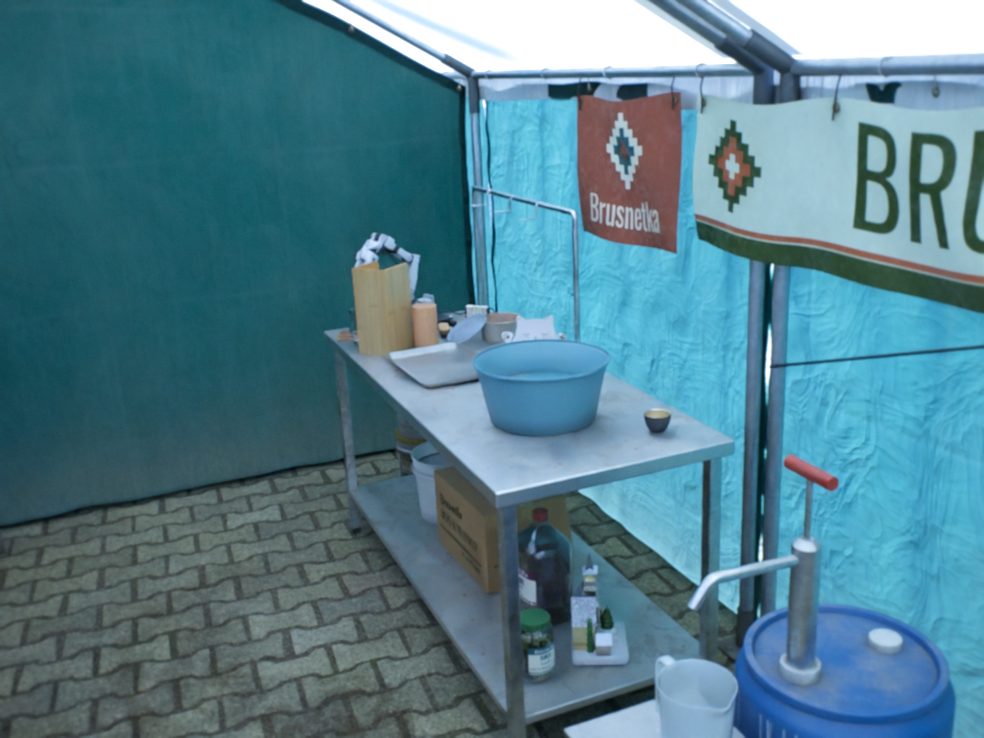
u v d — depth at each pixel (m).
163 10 3.683
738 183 2.539
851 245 2.211
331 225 4.140
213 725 2.702
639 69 2.937
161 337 3.999
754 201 2.493
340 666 2.940
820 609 1.976
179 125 3.825
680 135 2.786
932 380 2.193
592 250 3.549
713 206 2.664
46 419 3.909
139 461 4.085
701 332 2.970
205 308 4.034
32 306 3.785
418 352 3.216
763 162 2.439
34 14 3.524
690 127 2.838
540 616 2.514
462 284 4.470
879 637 1.853
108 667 2.992
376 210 4.206
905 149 2.023
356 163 4.117
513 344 2.713
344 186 4.125
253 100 3.886
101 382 3.954
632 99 3.096
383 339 3.202
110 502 4.106
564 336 2.860
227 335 4.090
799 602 1.719
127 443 4.051
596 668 2.566
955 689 2.253
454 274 4.433
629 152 3.030
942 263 1.999
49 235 3.744
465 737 2.603
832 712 1.666
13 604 3.385
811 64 2.266
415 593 3.324
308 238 4.119
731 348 2.826
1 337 3.754
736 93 2.594
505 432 2.513
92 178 3.758
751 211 2.509
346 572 3.491
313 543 3.717
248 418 4.211
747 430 2.717
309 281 4.170
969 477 2.142
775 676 1.782
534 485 2.198
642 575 3.373
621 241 3.179
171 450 4.124
